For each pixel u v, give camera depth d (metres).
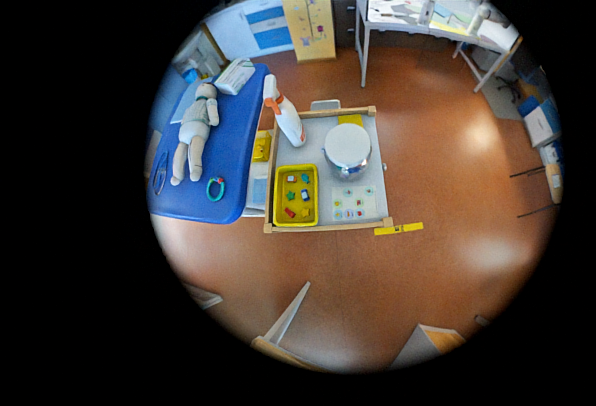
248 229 1.139
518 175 1.222
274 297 0.958
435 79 1.770
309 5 1.159
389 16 1.024
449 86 1.740
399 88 1.680
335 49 1.861
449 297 0.965
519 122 1.616
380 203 0.464
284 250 1.099
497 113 1.633
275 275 1.025
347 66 1.798
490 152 1.428
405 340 0.841
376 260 1.092
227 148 0.519
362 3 0.930
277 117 0.380
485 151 1.430
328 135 0.367
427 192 1.278
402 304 0.965
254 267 1.034
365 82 1.699
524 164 1.391
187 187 0.459
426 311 0.933
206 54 1.582
